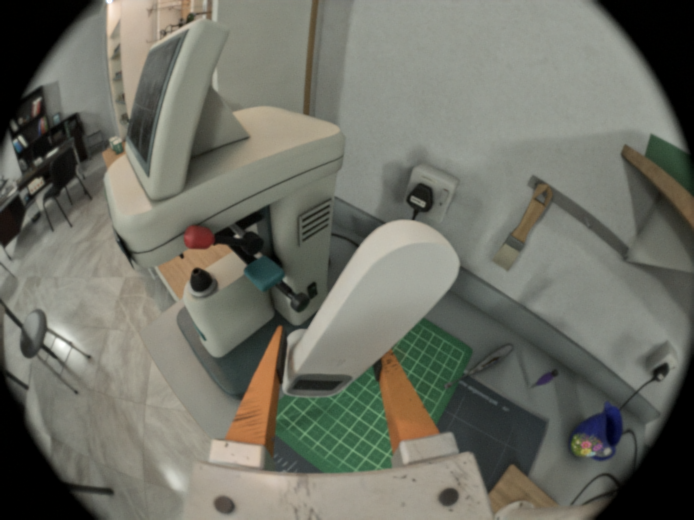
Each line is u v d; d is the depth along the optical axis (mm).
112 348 1091
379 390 411
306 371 122
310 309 439
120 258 1575
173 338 423
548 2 144
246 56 337
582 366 408
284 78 433
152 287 1459
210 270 331
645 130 148
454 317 535
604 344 359
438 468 55
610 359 353
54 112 1856
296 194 260
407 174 515
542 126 292
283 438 335
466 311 549
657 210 178
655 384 234
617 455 224
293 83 459
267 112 286
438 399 403
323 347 106
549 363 454
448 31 289
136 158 150
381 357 127
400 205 571
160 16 473
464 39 283
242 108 405
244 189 187
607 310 333
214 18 245
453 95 361
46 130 1795
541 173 335
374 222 626
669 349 185
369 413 381
